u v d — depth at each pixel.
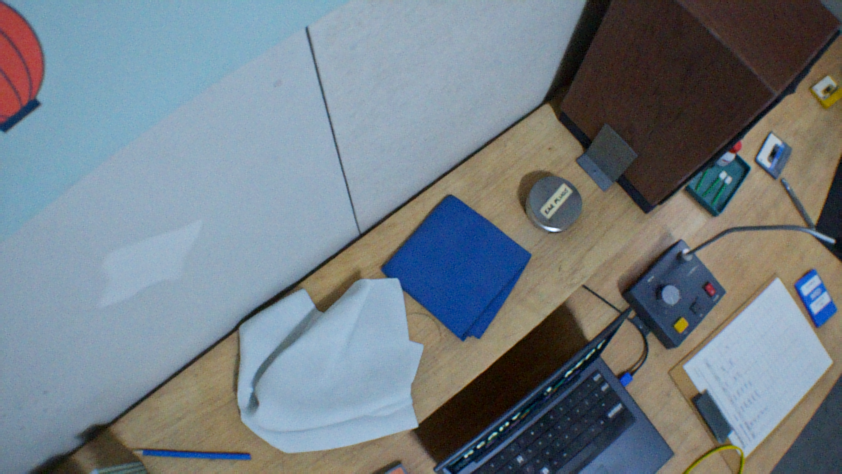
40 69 0.186
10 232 0.241
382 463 0.765
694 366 0.817
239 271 0.516
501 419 0.576
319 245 0.615
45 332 0.345
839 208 0.924
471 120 0.622
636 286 0.824
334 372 0.595
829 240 0.582
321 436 0.574
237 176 0.378
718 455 0.769
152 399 0.594
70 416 0.493
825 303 0.850
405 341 0.626
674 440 0.779
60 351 0.382
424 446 0.776
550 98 0.772
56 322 0.347
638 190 0.667
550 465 0.749
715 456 0.769
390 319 0.636
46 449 0.513
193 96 0.271
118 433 0.577
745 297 0.863
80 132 0.230
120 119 0.244
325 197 0.518
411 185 0.667
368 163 0.523
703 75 0.458
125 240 0.338
